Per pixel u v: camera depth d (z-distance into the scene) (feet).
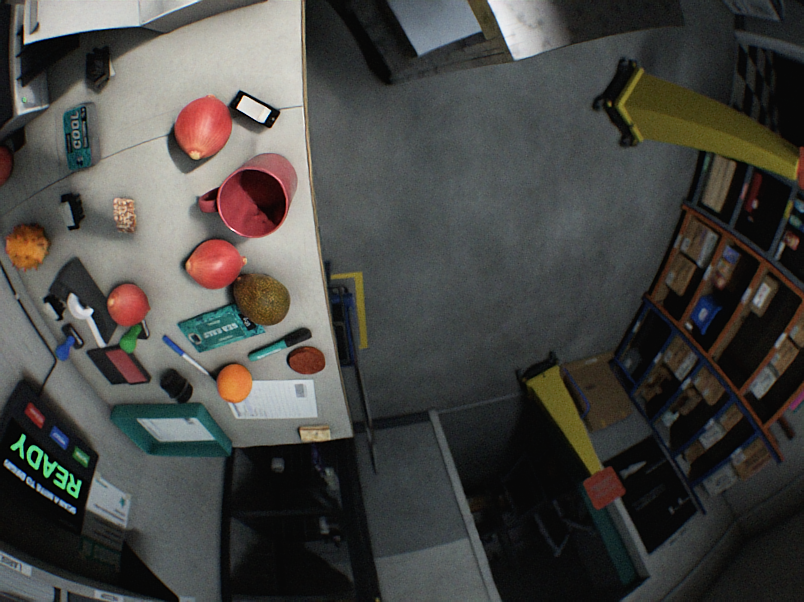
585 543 11.048
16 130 0.430
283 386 1.978
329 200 4.103
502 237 5.124
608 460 6.479
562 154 4.289
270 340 1.713
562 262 5.802
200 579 2.150
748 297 3.891
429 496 6.198
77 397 1.384
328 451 5.034
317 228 1.399
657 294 6.881
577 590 9.712
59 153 0.687
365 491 6.260
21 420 0.689
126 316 1.121
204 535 2.684
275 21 0.749
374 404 7.381
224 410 2.032
